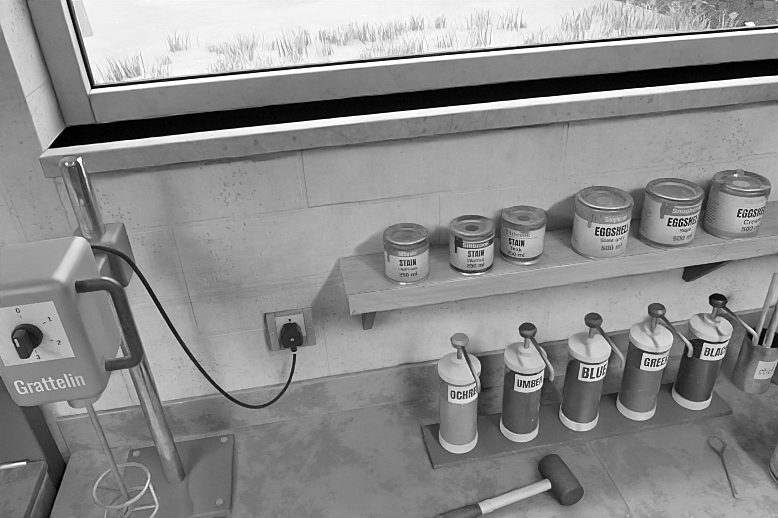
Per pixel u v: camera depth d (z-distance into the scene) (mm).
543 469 1046
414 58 1061
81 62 962
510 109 959
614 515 996
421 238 957
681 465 1075
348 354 1184
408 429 1184
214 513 1025
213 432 1202
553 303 1211
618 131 1045
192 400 1155
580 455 1107
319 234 1044
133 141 905
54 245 649
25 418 1056
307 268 1073
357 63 1049
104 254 815
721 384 1244
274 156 961
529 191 1074
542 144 1032
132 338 655
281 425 1210
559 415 1171
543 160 1048
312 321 1111
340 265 1045
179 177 951
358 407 1237
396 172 1011
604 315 1251
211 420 1187
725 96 1014
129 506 825
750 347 1177
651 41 1097
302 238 1042
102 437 758
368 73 1036
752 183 1041
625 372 1140
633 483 1048
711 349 1094
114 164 893
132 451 1149
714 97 1011
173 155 902
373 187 1017
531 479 1067
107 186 937
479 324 1204
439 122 949
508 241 1007
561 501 1002
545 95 1002
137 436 1174
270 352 1149
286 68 1033
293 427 1203
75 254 638
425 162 1011
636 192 1114
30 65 883
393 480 1081
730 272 1254
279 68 1031
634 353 1139
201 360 1131
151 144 890
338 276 1092
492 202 1072
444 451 1117
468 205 1066
